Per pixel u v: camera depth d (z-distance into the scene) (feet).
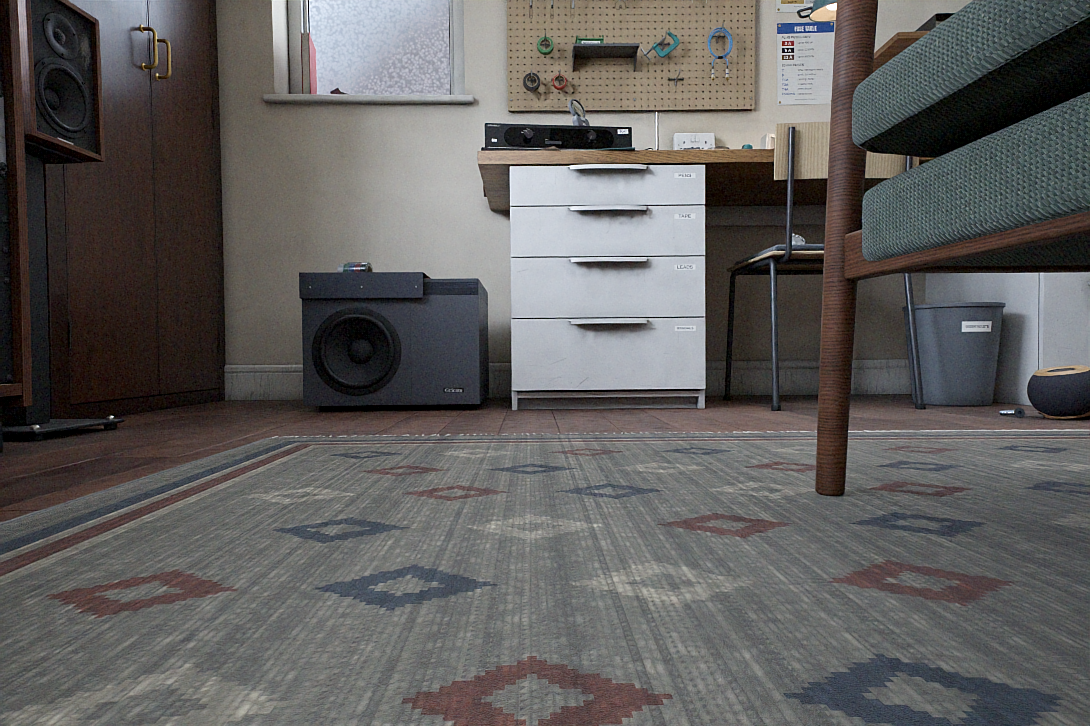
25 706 1.060
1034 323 6.648
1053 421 5.218
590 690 1.071
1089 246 1.888
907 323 6.983
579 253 6.469
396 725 0.978
